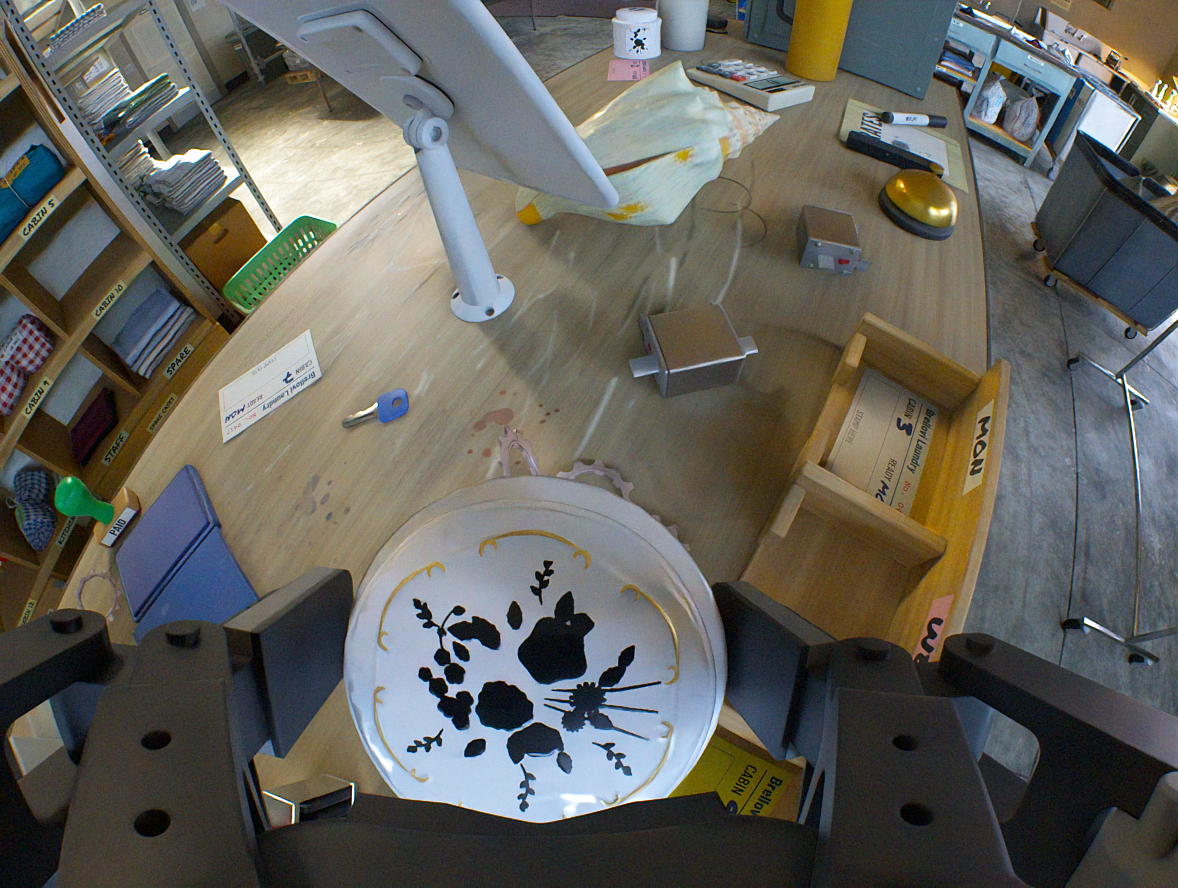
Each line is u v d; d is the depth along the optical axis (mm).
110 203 665
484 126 215
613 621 69
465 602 68
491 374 296
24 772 71
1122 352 1387
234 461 275
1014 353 1392
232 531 250
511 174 287
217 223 1430
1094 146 1159
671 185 298
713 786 174
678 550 88
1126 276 1195
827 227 314
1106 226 1116
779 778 172
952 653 51
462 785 59
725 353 259
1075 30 2327
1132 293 1223
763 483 252
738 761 178
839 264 320
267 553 242
